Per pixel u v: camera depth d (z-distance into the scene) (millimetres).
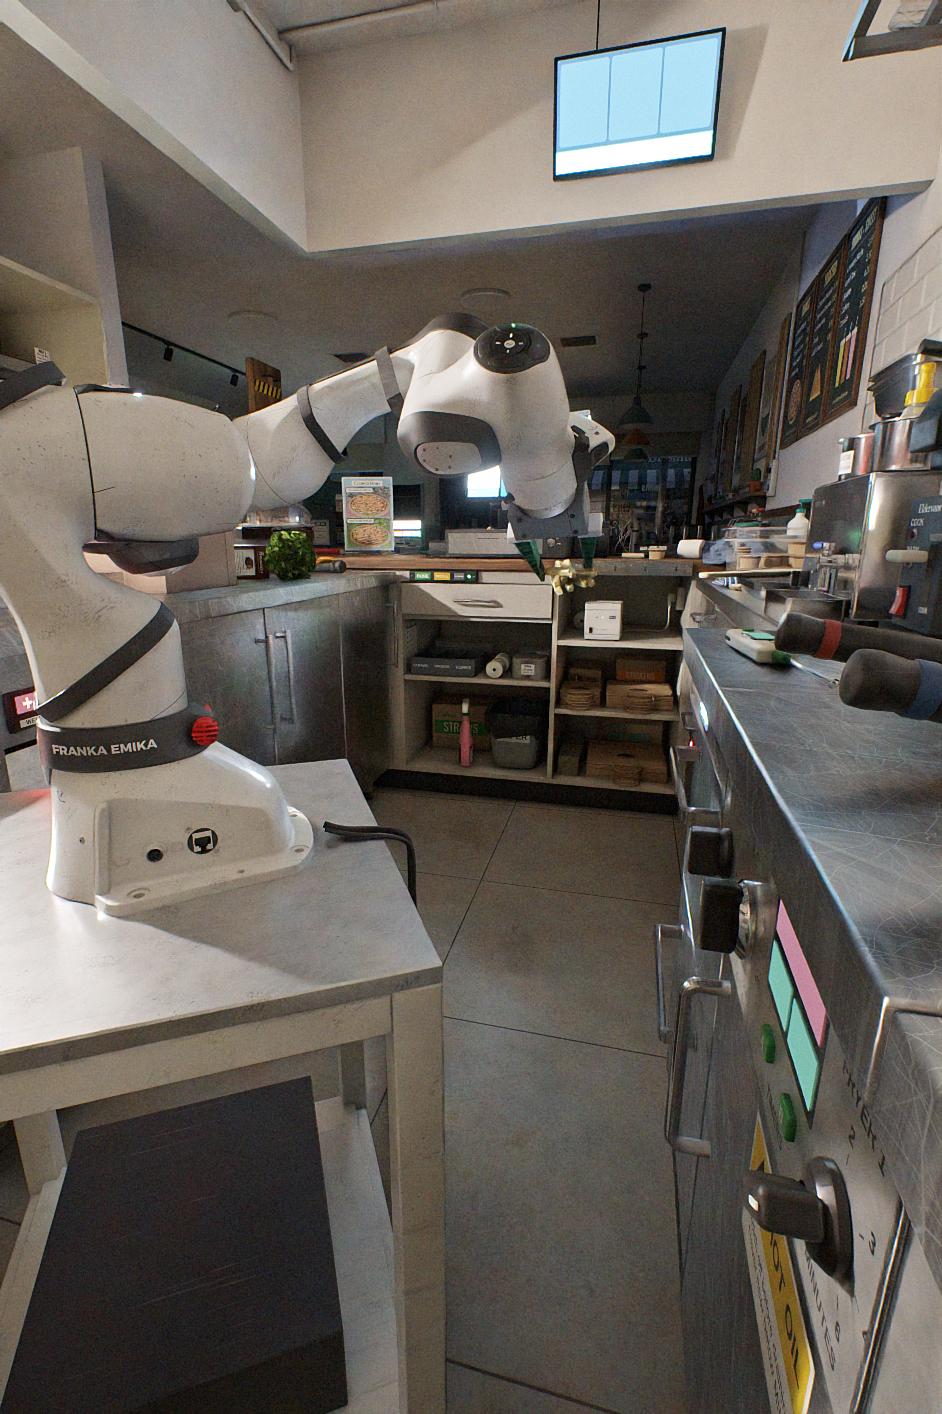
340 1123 925
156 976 432
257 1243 672
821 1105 277
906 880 246
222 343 5724
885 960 199
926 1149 155
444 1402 560
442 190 2310
